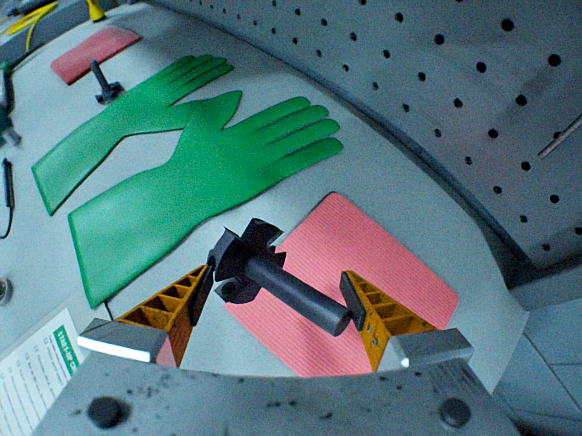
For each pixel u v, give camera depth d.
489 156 0.169
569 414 0.227
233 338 0.183
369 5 0.160
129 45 0.359
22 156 0.246
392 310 0.086
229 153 0.251
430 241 0.227
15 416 0.120
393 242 0.220
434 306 0.197
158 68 0.322
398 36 0.164
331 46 0.222
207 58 0.326
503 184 0.172
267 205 0.232
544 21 0.077
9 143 0.249
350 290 0.099
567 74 0.084
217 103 0.279
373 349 0.074
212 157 0.248
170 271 0.201
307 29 0.226
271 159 0.249
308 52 0.250
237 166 0.244
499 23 0.099
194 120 0.267
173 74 0.308
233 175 0.239
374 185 0.248
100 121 0.267
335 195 0.237
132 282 0.194
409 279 0.207
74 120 0.274
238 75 0.313
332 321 0.086
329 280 0.204
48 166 0.236
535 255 0.174
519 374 0.310
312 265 0.208
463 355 0.054
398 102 0.212
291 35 0.247
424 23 0.140
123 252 0.201
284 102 0.284
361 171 0.254
